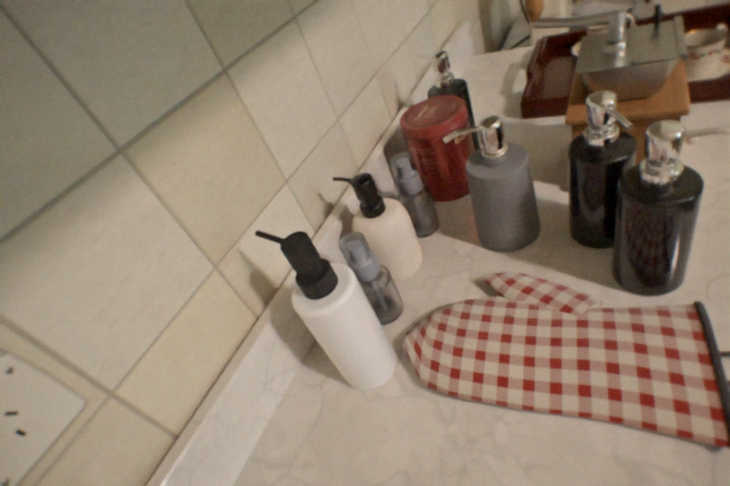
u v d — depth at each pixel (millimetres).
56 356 325
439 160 623
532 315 447
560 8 1009
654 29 503
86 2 330
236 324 478
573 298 446
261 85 493
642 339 387
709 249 459
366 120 698
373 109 716
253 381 463
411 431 425
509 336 435
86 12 330
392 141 714
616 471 343
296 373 527
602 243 499
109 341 357
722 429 324
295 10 536
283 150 531
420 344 470
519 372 404
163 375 403
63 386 297
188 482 396
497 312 464
